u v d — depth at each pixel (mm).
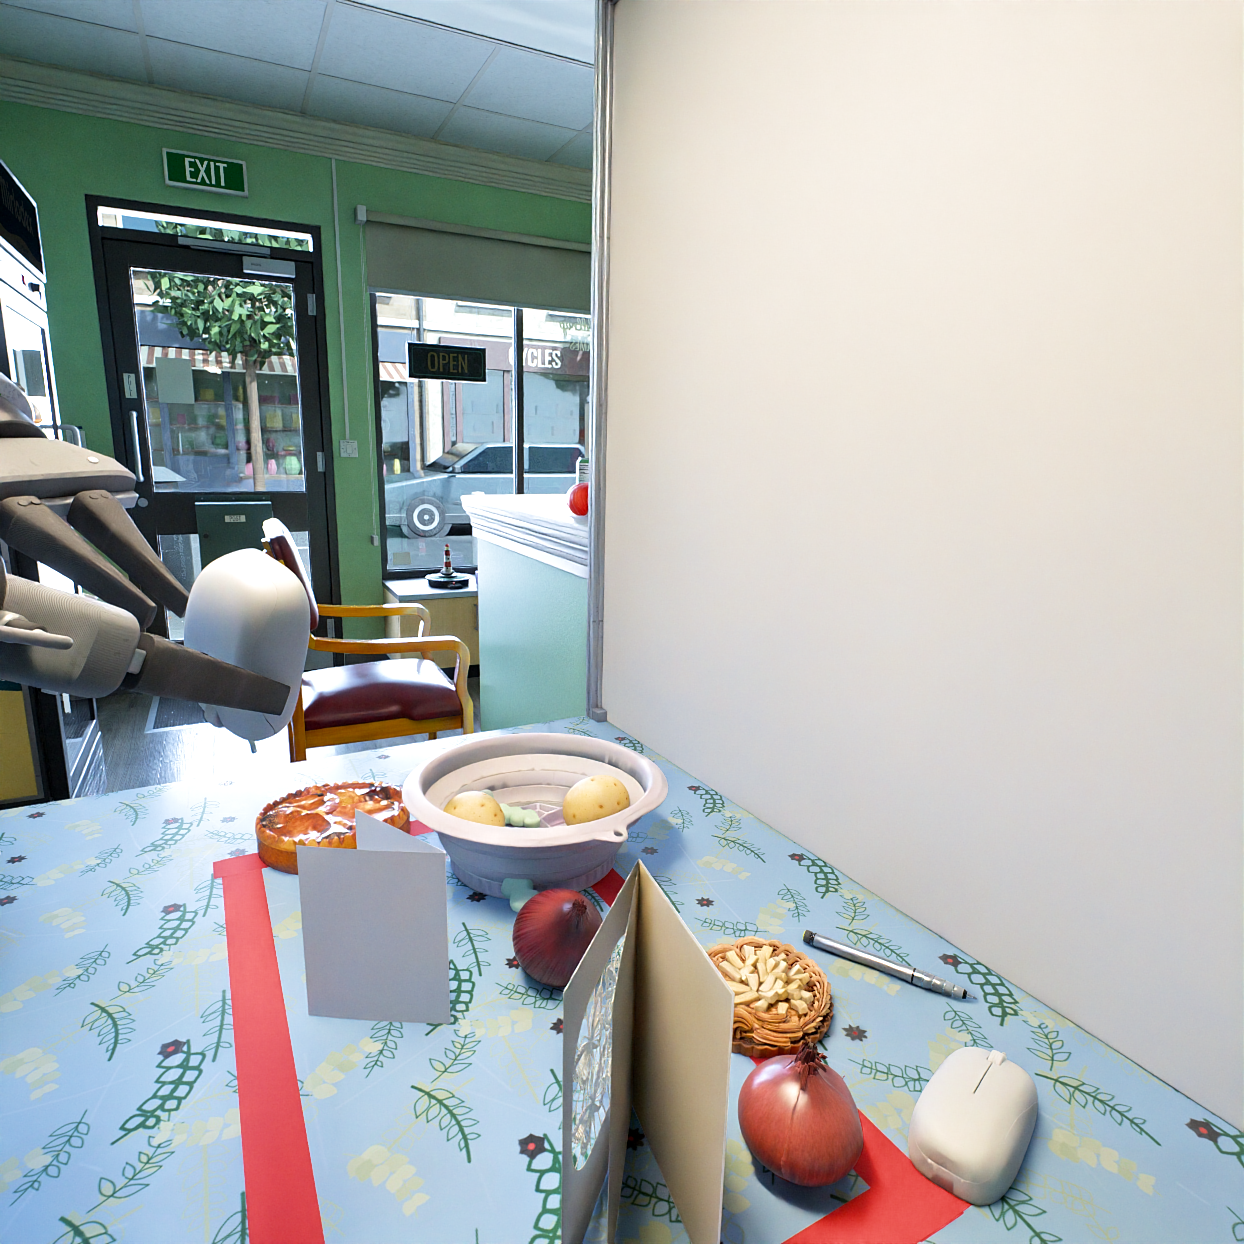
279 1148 477
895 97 667
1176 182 491
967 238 620
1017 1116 474
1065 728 584
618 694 1198
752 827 898
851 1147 445
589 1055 408
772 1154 444
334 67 3199
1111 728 555
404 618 4022
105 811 901
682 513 1003
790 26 766
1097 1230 439
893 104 670
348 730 2456
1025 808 618
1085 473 555
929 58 636
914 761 711
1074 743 579
